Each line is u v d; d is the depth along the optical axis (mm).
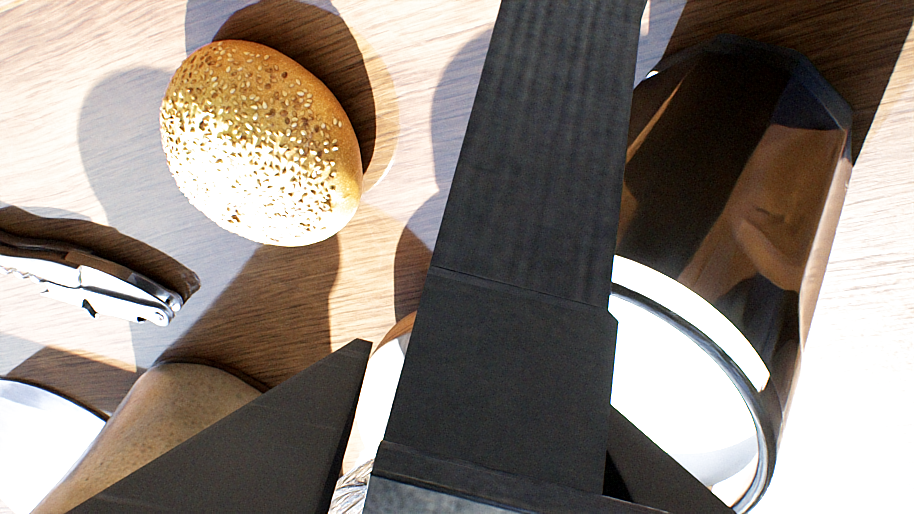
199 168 459
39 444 717
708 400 321
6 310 649
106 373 645
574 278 113
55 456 717
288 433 105
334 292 530
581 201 121
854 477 469
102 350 634
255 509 93
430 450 96
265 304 555
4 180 581
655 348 318
